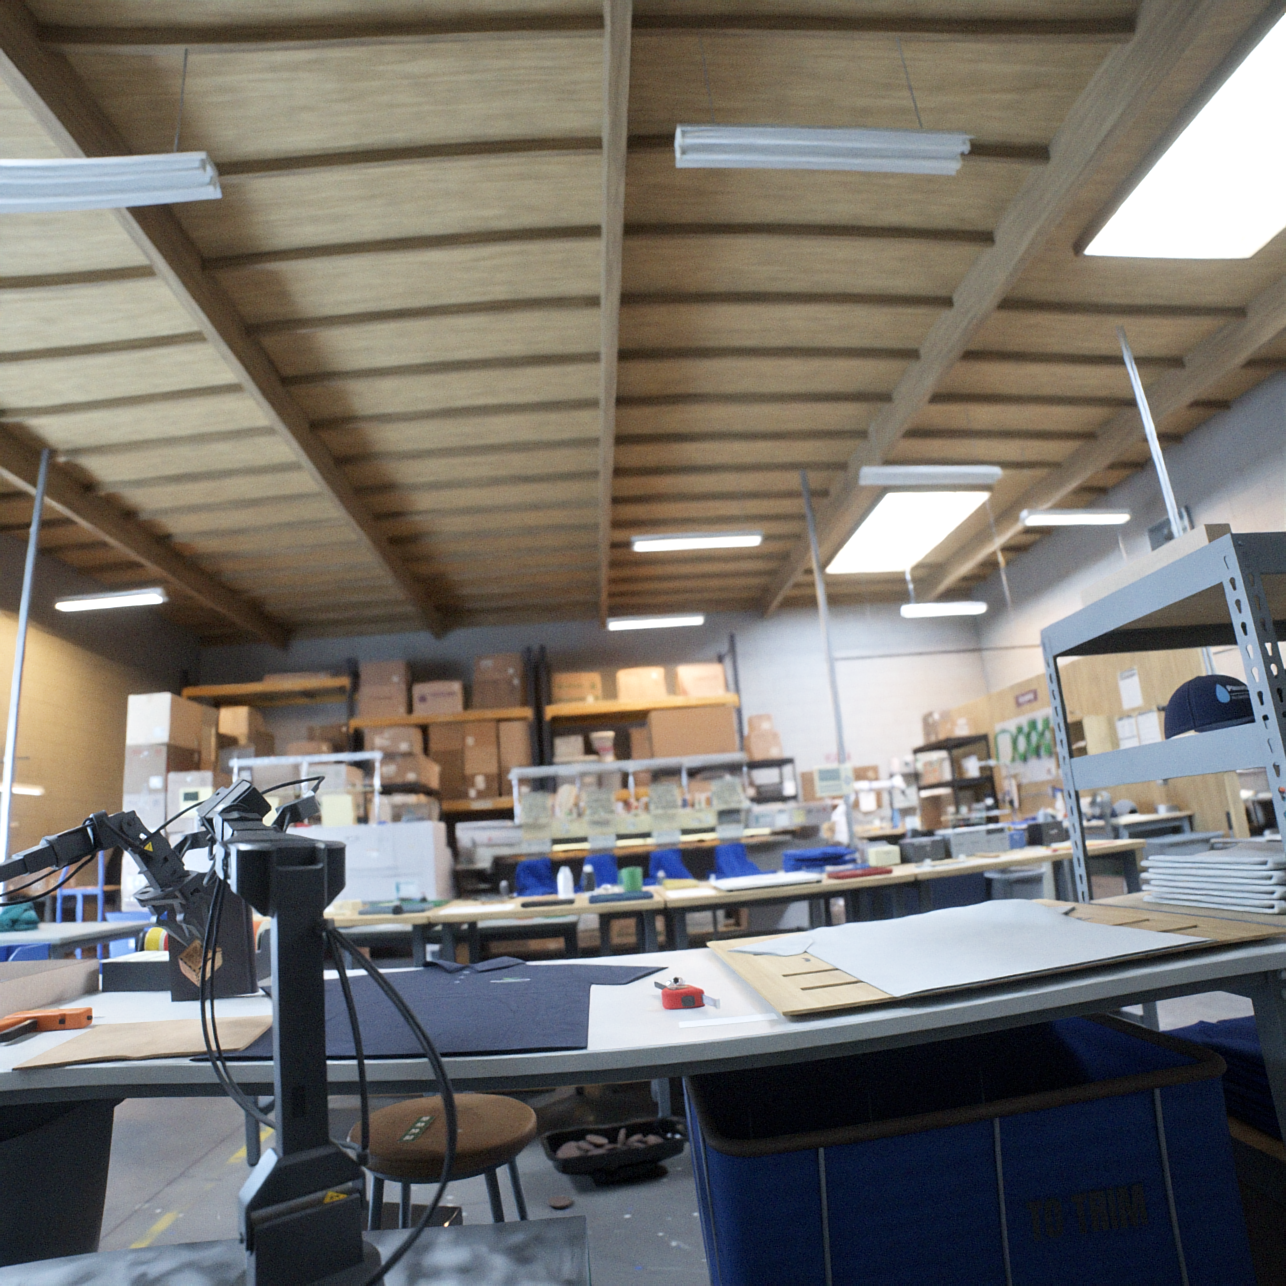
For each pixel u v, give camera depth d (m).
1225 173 4.053
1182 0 2.734
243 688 9.525
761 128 2.631
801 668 11.140
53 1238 0.933
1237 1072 1.179
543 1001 1.117
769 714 8.188
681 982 1.063
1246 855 1.252
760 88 3.208
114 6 2.653
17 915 3.304
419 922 2.584
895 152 2.793
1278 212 4.091
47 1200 0.924
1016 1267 0.879
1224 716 1.235
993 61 3.107
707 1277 1.663
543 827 5.713
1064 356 5.418
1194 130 3.766
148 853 0.953
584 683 9.849
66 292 3.985
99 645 8.266
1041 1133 0.911
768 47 3.010
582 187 3.741
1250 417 5.978
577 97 3.201
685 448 6.718
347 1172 0.575
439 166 3.511
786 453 6.922
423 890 4.992
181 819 5.471
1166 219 4.321
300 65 2.913
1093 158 3.271
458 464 6.657
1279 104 3.674
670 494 7.640
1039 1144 0.908
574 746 9.861
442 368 5.140
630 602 11.094
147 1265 0.703
